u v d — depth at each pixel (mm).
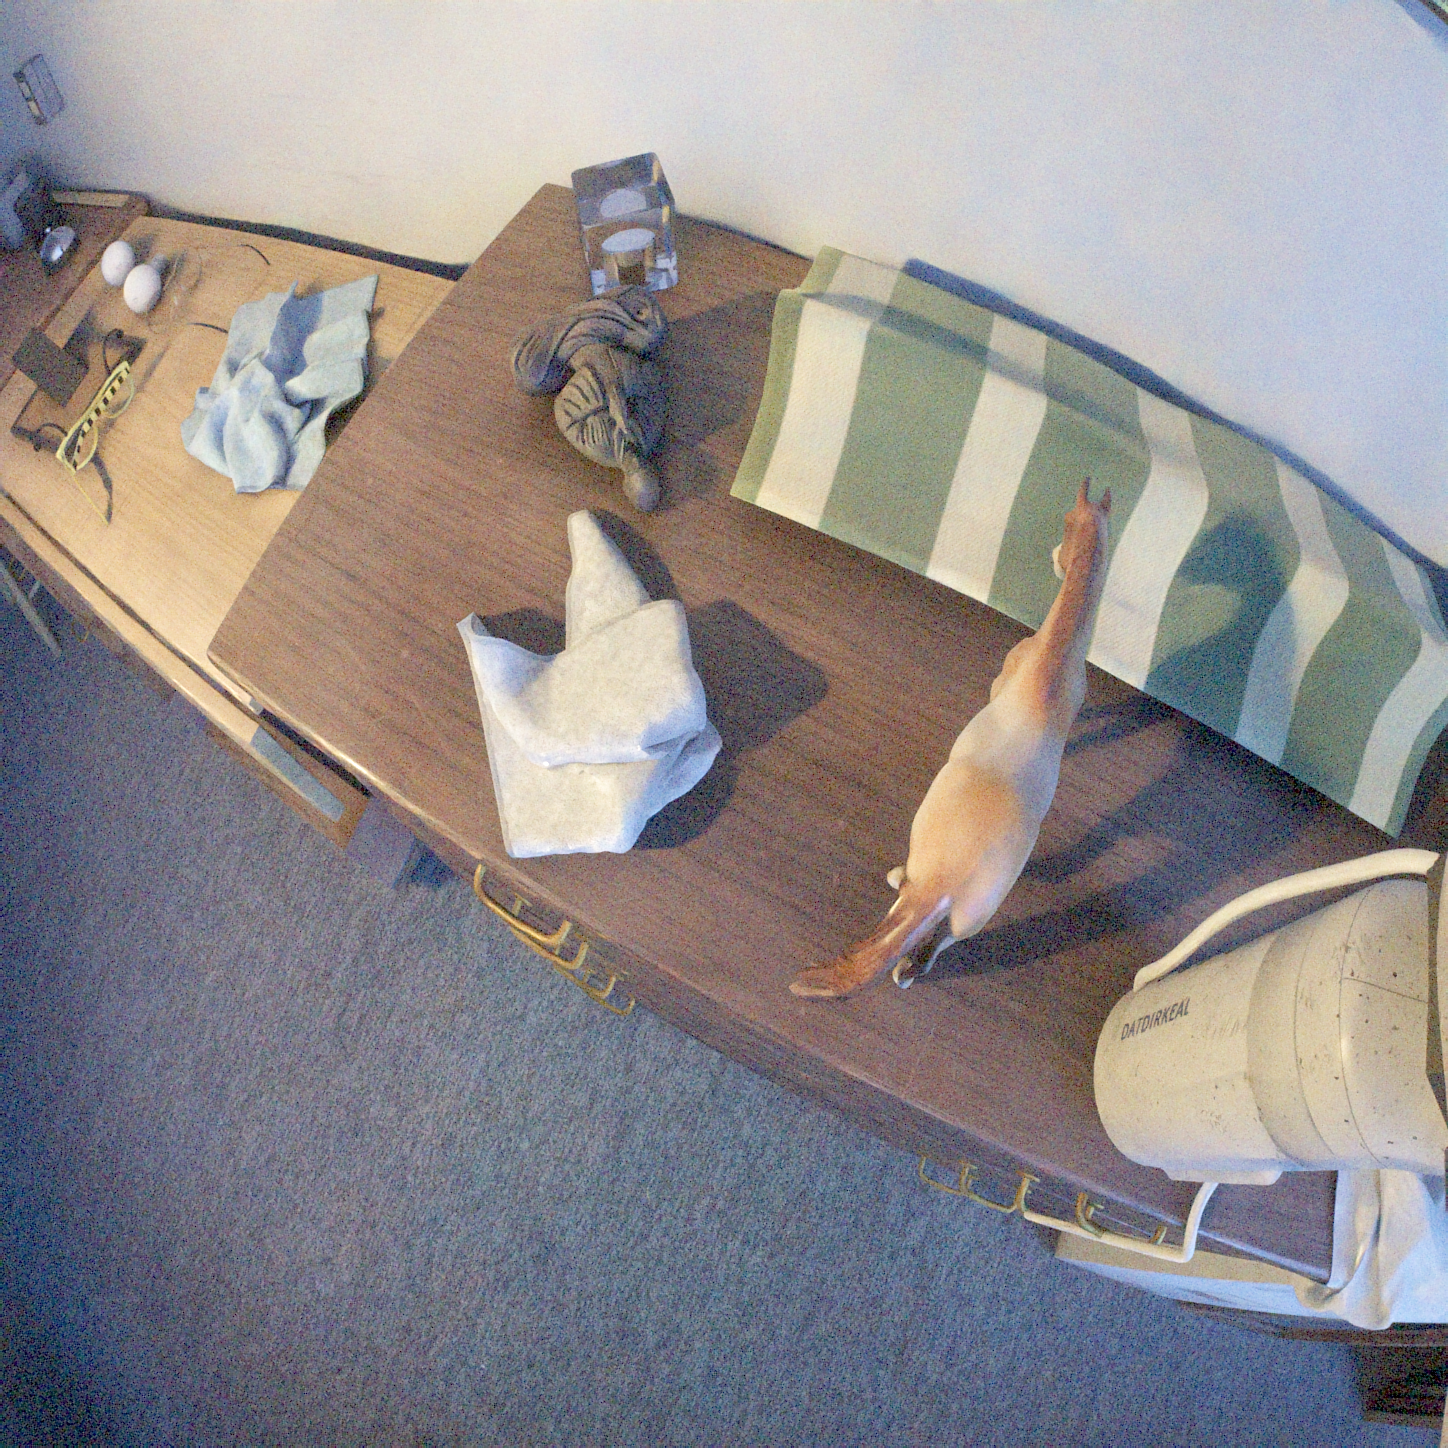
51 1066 1063
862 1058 374
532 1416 957
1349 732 410
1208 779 432
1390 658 376
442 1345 987
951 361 409
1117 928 399
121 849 1237
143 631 604
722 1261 1064
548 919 715
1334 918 215
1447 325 332
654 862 407
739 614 460
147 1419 847
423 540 475
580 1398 974
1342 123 295
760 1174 1114
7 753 1293
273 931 1207
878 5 402
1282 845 418
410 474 495
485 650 414
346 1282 1007
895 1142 1015
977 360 431
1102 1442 940
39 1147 999
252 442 623
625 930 393
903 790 425
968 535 451
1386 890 203
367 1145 1093
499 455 501
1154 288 465
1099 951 394
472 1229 1060
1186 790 429
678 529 481
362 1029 1161
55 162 887
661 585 466
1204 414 517
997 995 386
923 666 452
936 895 288
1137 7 322
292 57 595
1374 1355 935
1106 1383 979
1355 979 192
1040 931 398
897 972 380
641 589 451
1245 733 421
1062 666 305
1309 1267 324
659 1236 1075
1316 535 400
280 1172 1060
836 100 474
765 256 582
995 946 395
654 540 478
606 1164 1111
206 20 567
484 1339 997
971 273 540
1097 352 533
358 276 744
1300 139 321
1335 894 406
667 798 413
